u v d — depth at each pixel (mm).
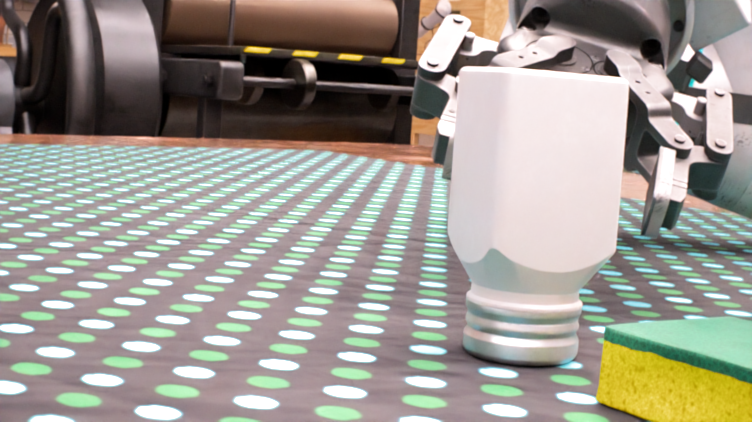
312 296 506
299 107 2977
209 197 871
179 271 543
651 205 467
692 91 719
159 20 3182
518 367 400
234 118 3335
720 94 538
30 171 977
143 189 895
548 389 372
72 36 2790
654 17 559
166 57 3203
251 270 561
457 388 366
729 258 727
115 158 1176
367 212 846
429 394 357
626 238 797
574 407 352
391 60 3206
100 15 2943
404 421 326
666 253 731
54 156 1151
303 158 1361
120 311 444
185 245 625
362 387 360
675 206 472
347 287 534
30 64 3103
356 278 560
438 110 519
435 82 517
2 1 3207
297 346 409
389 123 3661
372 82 3473
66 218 697
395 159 1472
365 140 3659
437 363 398
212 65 2841
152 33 3006
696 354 323
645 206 490
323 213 820
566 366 405
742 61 717
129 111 2941
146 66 2966
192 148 1404
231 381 355
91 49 2808
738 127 719
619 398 348
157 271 538
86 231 649
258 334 423
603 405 356
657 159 493
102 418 305
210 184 972
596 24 559
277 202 870
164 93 3042
